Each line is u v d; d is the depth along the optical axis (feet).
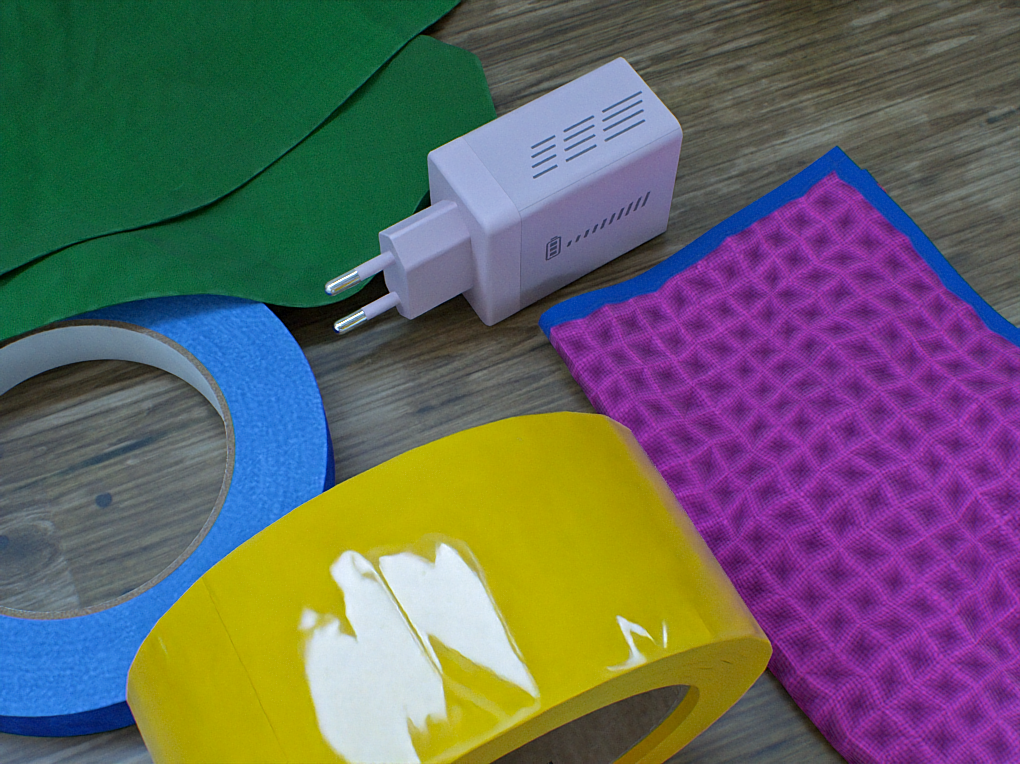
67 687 1.054
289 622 0.768
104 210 1.299
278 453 1.143
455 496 0.787
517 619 0.753
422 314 1.272
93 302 1.170
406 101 1.372
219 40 1.392
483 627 0.749
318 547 0.776
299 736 0.751
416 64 1.378
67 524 1.179
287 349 1.187
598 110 1.177
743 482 1.153
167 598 1.086
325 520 0.782
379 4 1.411
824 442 1.142
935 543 1.099
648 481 0.873
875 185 1.281
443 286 1.206
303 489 1.128
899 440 1.137
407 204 1.322
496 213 1.129
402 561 0.766
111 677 1.058
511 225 1.136
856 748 1.059
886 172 1.343
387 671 0.743
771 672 1.119
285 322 1.269
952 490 1.119
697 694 0.910
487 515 0.783
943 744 1.035
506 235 1.144
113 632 1.074
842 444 1.137
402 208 1.320
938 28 1.425
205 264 1.223
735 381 1.215
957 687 1.046
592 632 0.757
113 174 1.333
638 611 0.777
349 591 0.763
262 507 1.121
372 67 1.372
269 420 1.156
